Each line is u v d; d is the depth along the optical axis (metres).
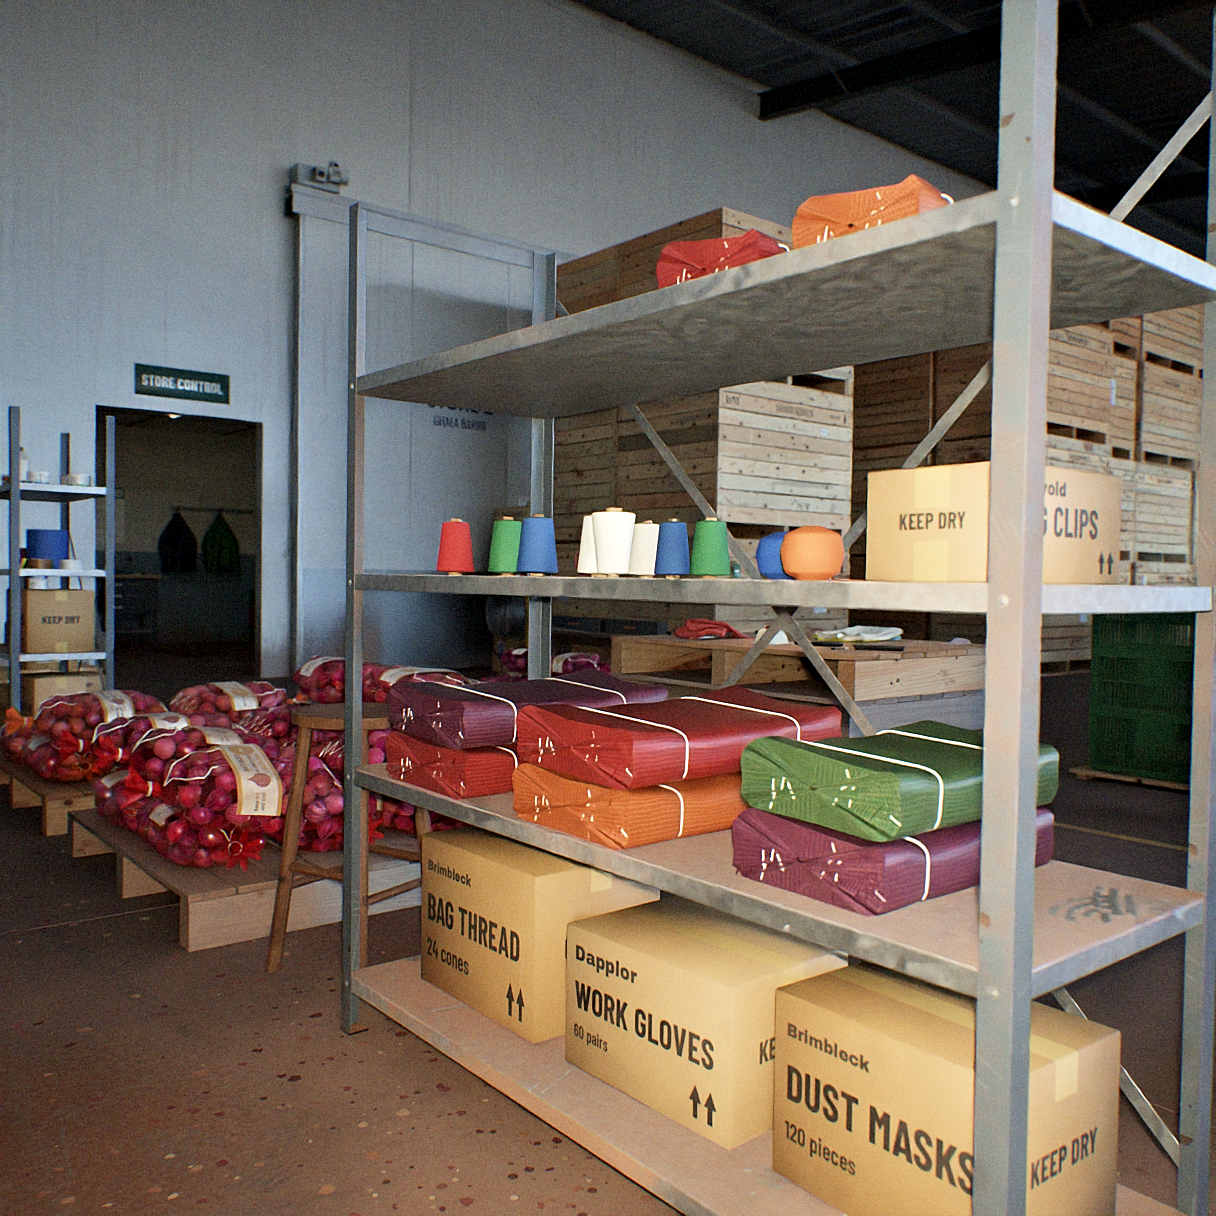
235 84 9.486
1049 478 1.284
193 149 9.276
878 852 1.281
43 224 8.563
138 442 13.974
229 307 9.513
